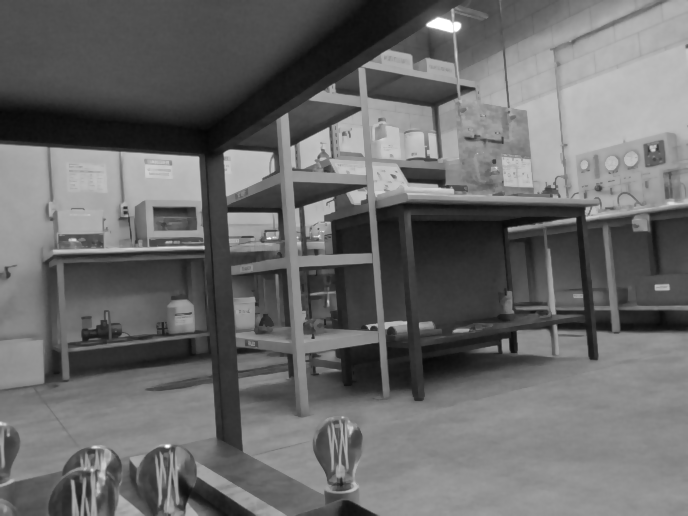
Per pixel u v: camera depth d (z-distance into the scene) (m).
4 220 4.253
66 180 4.508
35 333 4.308
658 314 4.599
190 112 1.014
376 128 3.448
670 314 4.579
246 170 5.375
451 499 1.352
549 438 1.776
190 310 4.461
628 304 4.421
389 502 1.362
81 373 4.237
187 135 1.104
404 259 2.486
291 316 2.340
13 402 3.177
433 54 6.776
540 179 5.571
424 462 1.635
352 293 2.992
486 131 3.298
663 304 4.061
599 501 1.279
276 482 0.834
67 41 0.703
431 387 2.726
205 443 1.079
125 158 4.772
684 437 1.688
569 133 5.284
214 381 1.119
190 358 4.690
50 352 4.354
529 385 2.604
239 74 0.852
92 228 4.224
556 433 1.824
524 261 5.770
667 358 3.041
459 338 2.660
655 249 4.660
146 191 4.847
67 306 4.443
